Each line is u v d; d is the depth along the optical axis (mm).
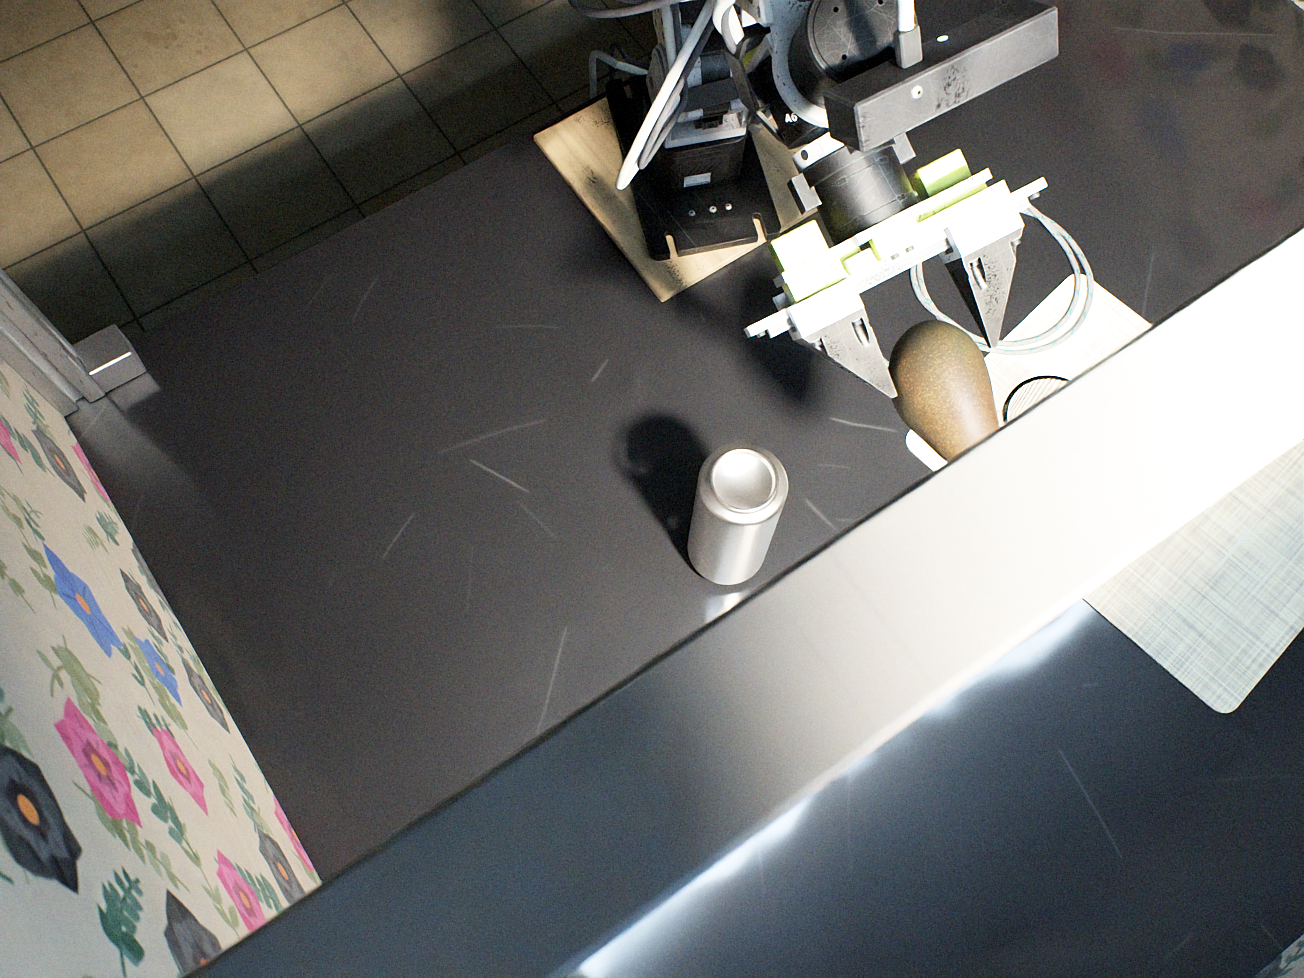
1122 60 1209
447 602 971
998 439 233
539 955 194
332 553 985
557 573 983
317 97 2059
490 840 201
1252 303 246
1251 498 1022
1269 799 926
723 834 202
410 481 1012
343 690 941
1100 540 225
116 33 2101
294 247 1940
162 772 653
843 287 709
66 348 977
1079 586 221
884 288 1098
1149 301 1099
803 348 1072
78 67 2070
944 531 225
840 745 209
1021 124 1175
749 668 214
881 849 904
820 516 1008
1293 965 847
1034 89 1193
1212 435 234
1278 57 1214
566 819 203
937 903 890
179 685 823
